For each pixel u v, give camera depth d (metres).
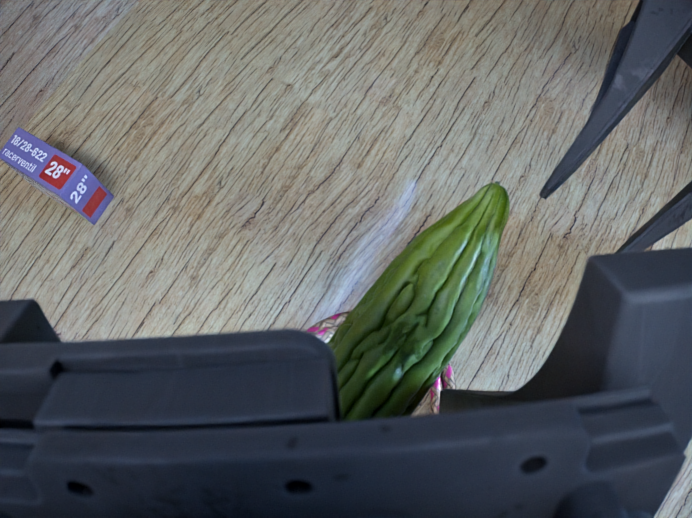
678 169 0.550
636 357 0.061
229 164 0.571
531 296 0.513
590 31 0.613
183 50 0.624
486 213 0.157
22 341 0.062
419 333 0.151
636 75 0.129
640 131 0.566
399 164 0.563
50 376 0.051
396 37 0.616
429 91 0.590
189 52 0.623
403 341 0.152
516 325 0.505
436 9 0.628
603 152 0.559
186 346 0.053
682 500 0.443
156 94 0.605
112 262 0.542
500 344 0.501
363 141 0.573
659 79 0.589
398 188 0.554
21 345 0.054
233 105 0.594
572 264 0.522
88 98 0.610
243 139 0.580
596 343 0.065
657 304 0.057
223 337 0.054
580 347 0.069
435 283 0.152
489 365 0.495
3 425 0.058
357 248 0.536
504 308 0.511
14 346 0.054
